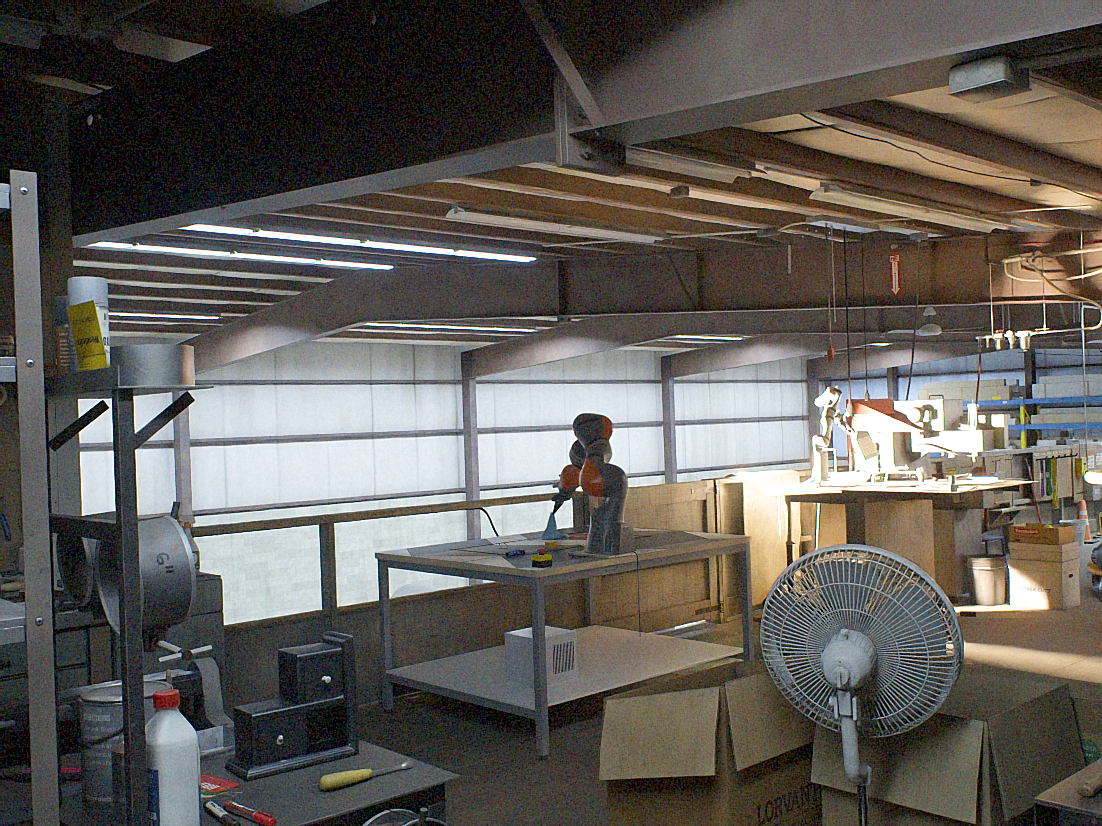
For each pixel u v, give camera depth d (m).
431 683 5.579
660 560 5.556
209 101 4.279
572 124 2.660
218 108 4.223
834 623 2.703
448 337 24.764
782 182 7.865
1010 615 8.014
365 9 3.454
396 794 1.916
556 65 2.665
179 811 1.687
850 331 18.840
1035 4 1.908
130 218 4.888
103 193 5.117
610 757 3.117
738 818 2.926
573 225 9.083
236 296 18.170
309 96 3.720
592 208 9.434
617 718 3.157
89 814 1.869
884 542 7.717
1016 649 6.895
